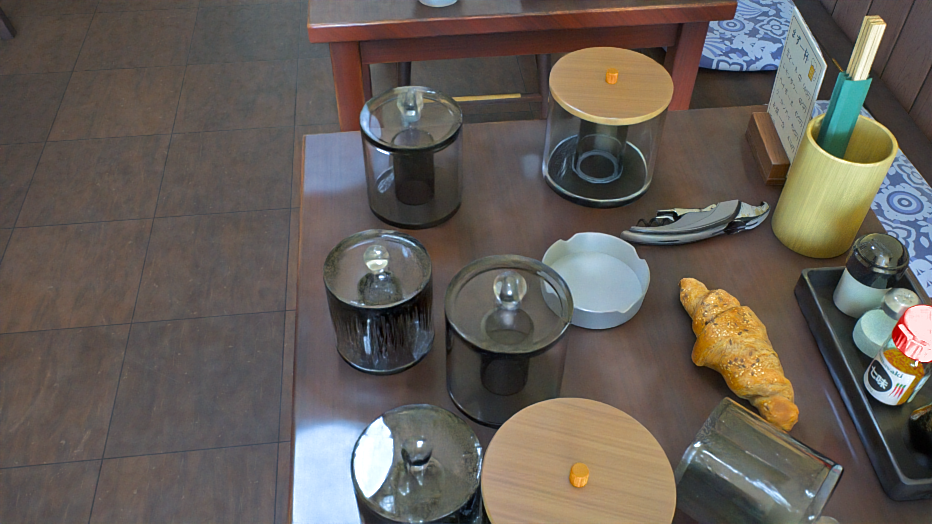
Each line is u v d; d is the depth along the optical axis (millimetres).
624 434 538
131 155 1989
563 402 555
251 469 1419
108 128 2060
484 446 665
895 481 622
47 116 2091
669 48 1253
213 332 1622
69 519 1354
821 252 803
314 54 2293
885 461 634
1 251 1768
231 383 1540
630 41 1215
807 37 805
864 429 662
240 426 1477
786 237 814
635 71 822
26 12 2432
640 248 819
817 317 732
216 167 1961
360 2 1138
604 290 774
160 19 2412
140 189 1906
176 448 1446
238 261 1753
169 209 1861
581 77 815
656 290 781
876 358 675
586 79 812
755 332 689
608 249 801
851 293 736
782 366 721
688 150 924
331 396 697
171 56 2281
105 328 1627
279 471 1417
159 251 1771
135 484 1398
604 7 1134
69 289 1696
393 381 707
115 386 1534
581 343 737
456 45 1186
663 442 669
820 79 779
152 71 2231
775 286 785
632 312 746
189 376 1550
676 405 693
